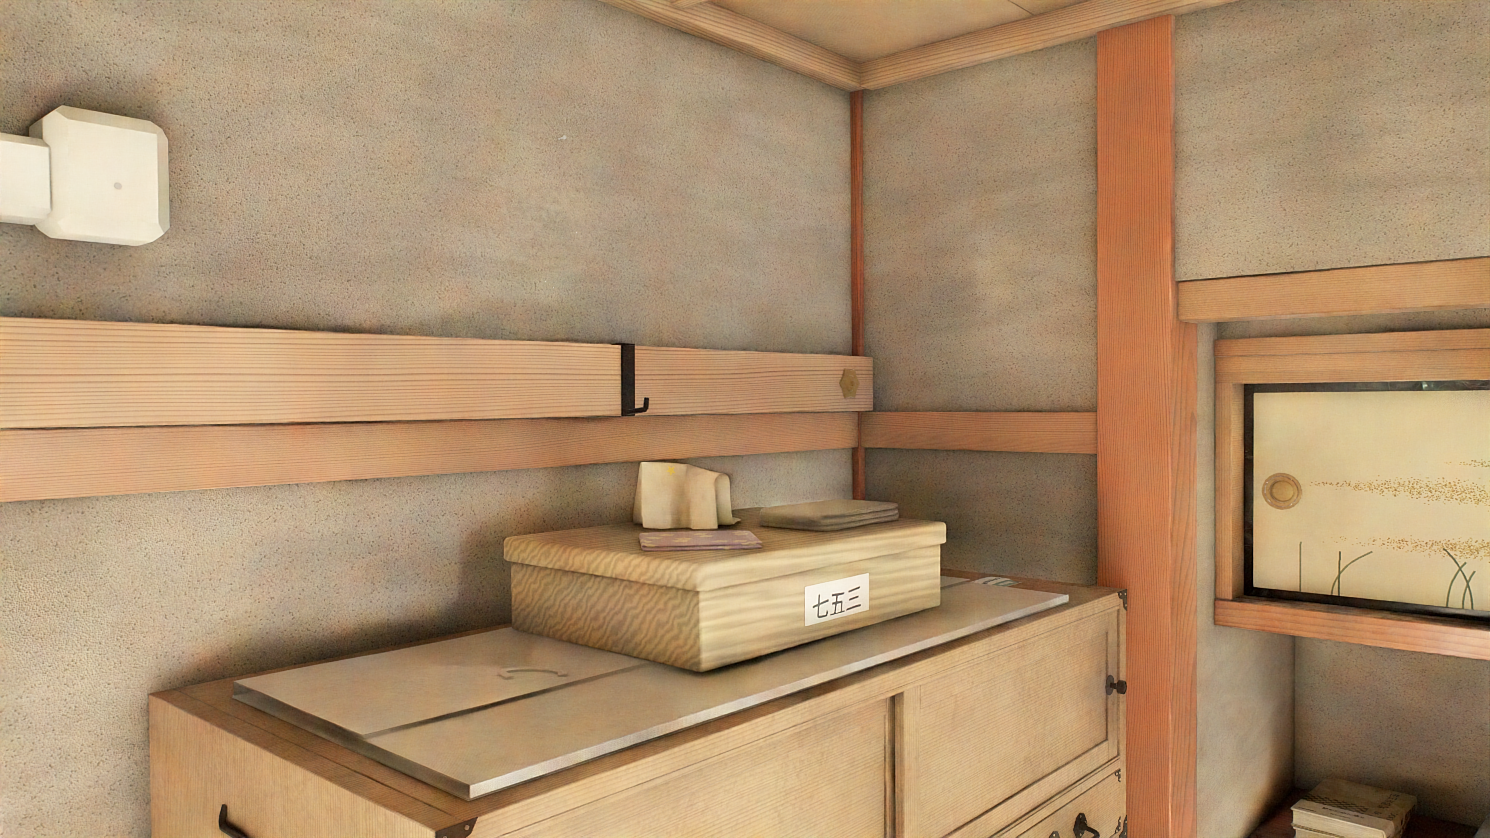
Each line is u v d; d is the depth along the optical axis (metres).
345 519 1.110
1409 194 1.257
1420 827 1.728
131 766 0.958
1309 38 1.325
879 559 1.148
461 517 1.216
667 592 0.968
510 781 0.704
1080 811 1.325
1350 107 1.297
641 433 1.410
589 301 1.356
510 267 1.264
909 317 1.726
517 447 1.260
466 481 1.221
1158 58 1.436
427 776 0.722
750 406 1.525
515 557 1.112
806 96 1.689
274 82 1.051
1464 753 1.739
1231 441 1.550
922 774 1.059
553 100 1.311
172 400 0.940
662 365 1.393
